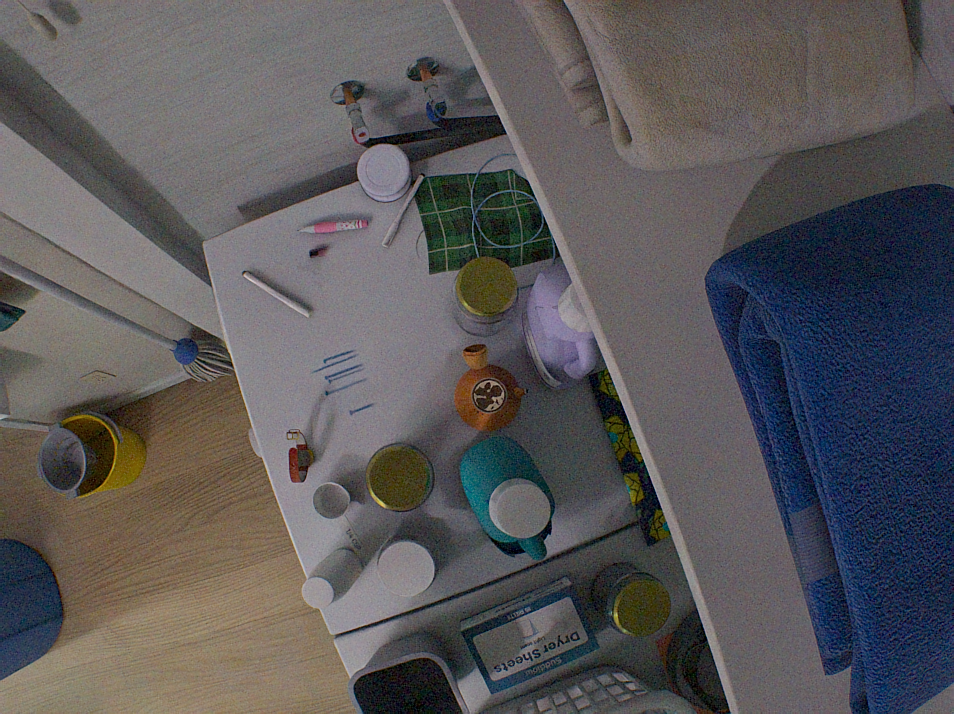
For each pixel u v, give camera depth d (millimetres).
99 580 1693
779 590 316
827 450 269
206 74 647
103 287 1037
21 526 1696
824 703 304
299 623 1731
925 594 263
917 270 285
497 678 778
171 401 1821
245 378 888
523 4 348
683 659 785
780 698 304
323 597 666
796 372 275
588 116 347
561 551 876
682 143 314
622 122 328
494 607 847
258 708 1665
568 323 696
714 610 312
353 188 950
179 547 1742
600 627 858
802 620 313
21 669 1607
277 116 804
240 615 1720
